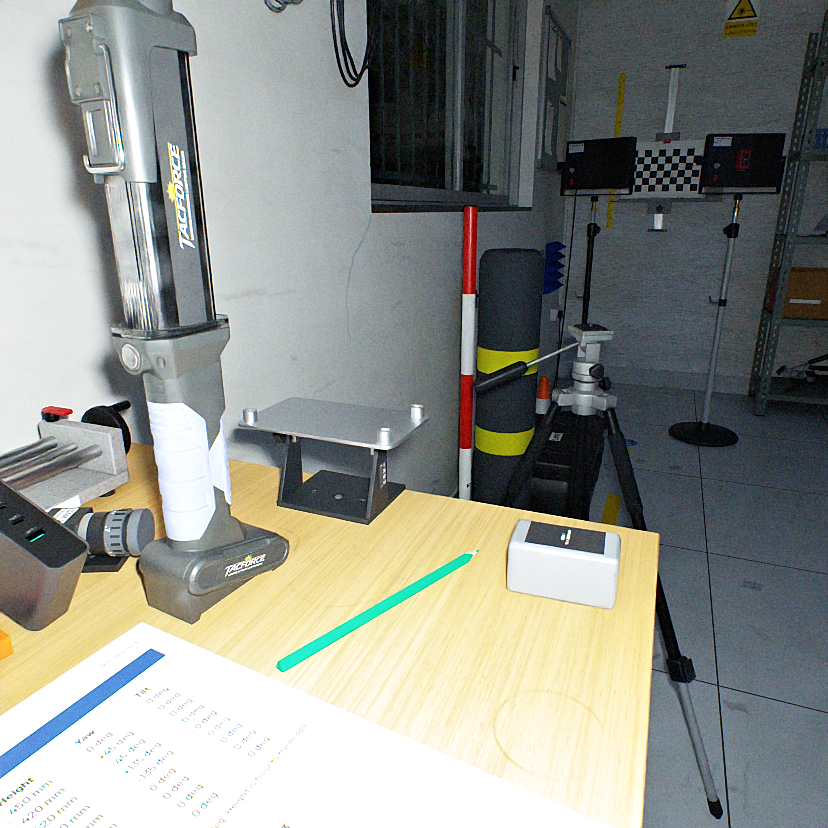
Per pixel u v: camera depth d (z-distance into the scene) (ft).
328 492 1.800
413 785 0.897
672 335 11.689
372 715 1.025
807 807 3.554
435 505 1.754
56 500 1.670
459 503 1.765
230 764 0.932
